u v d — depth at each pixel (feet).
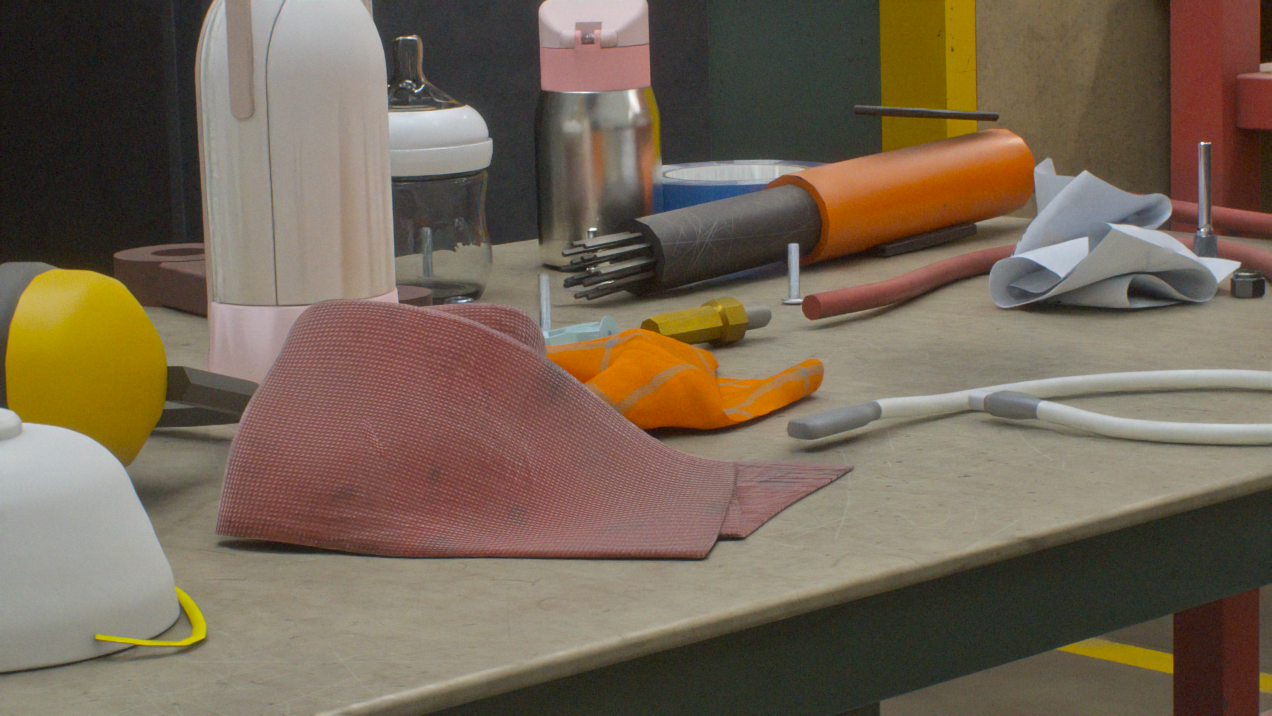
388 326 3.658
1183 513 3.896
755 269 5.550
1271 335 4.711
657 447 3.708
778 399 4.228
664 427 4.157
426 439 3.559
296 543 3.503
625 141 5.542
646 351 4.146
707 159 10.337
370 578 3.380
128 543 3.146
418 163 5.154
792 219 5.455
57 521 3.083
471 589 3.318
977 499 3.670
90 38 11.639
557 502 3.574
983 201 5.822
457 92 9.904
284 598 3.304
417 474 3.534
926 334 4.818
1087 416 4.008
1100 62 15.319
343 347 3.648
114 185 11.650
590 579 3.346
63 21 11.749
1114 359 4.553
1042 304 5.068
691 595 3.264
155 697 2.943
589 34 5.529
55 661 3.057
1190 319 4.878
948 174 5.741
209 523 3.669
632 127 5.545
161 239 11.482
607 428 3.682
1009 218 6.119
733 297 5.241
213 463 4.013
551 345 4.694
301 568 3.435
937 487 3.741
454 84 9.896
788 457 3.941
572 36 5.522
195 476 3.936
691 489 3.639
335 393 3.604
